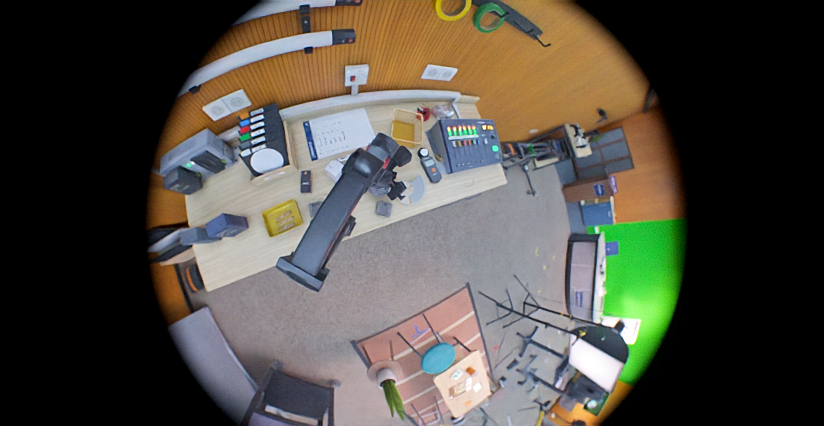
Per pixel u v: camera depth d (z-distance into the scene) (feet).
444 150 2.540
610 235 9.793
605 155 8.407
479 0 0.842
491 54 1.785
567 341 10.179
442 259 5.899
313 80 1.472
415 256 5.550
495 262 6.820
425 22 1.143
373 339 4.800
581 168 10.675
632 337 5.818
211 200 1.396
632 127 5.765
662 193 5.030
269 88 1.227
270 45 0.667
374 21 1.002
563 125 5.872
